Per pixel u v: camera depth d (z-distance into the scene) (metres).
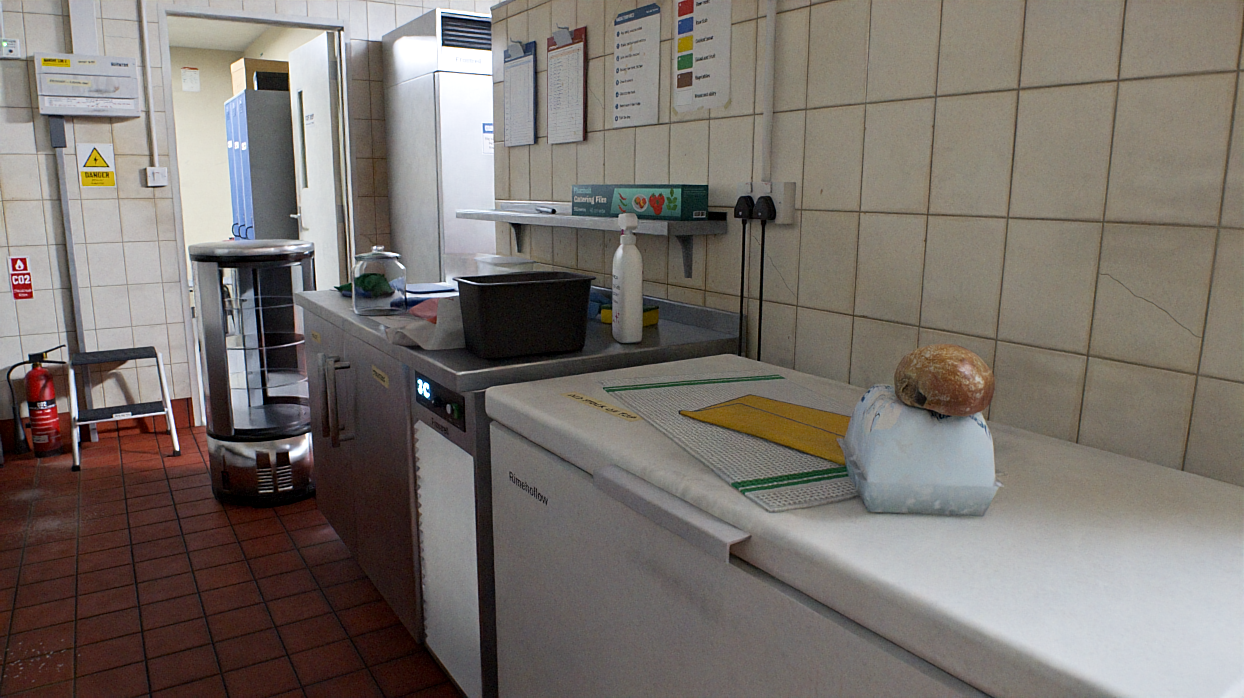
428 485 1.764
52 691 1.863
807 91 1.616
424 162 3.808
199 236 7.332
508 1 2.648
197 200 7.271
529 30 2.553
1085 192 1.178
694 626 0.941
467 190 3.729
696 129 1.918
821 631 0.766
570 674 1.228
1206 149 1.037
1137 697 0.528
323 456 2.535
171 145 3.754
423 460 1.752
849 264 1.573
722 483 0.930
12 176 3.430
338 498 2.421
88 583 2.394
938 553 0.749
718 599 0.897
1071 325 1.218
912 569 0.717
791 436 1.087
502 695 1.474
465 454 1.562
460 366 1.489
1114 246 1.152
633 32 2.084
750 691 0.866
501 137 2.800
